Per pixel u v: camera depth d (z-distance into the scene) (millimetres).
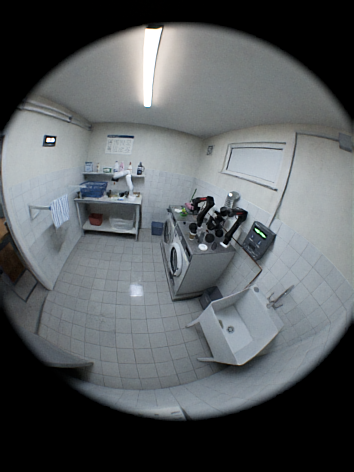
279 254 705
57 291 739
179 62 228
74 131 903
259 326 547
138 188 2361
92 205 2197
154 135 1881
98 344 490
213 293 1409
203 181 2139
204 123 1336
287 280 567
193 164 2409
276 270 698
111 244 2032
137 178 2247
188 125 1566
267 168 896
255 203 1023
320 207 374
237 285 1108
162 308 1220
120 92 567
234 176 1301
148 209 2670
